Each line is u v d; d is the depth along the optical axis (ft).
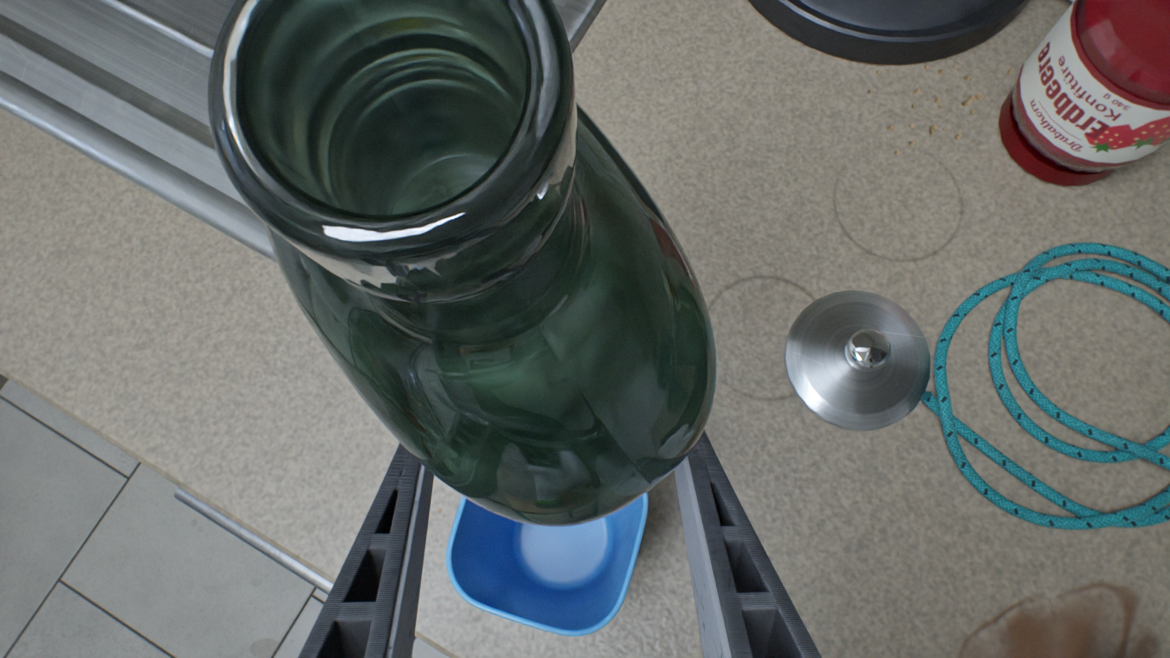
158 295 1.422
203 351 1.392
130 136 1.498
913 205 1.417
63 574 4.235
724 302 1.382
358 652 0.451
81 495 4.335
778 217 1.420
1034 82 1.287
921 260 1.390
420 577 0.510
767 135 1.462
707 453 0.547
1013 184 1.420
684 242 1.414
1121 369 1.329
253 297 1.415
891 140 1.450
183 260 1.438
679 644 1.242
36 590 4.214
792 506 1.290
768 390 1.340
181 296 1.420
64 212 1.471
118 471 4.368
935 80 1.479
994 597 1.244
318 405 1.360
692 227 1.420
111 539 4.269
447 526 1.301
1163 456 1.254
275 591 4.170
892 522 1.278
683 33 1.523
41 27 1.593
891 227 1.407
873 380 1.311
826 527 1.280
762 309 1.377
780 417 1.328
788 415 1.328
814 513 1.286
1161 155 1.425
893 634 1.235
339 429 1.348
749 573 0.478
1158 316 1.350
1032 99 1.300
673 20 1.531
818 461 1.307
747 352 1.358
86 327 1.411
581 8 1.530
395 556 0.470
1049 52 1.245
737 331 1.368
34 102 1.518
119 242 1.451
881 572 1.259
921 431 1.314
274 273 1.425
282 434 1.350
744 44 1.512
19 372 1.394
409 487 0.518
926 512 1.280
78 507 4.319
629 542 1.033
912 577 1.256
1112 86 1.150
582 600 1.141
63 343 1.405
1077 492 1.280
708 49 1.512
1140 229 1.390
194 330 1.403
